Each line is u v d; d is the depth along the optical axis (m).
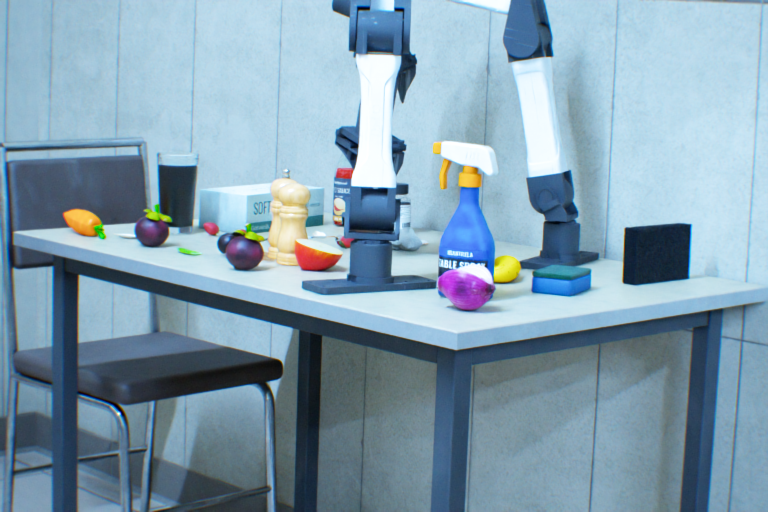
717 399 2.801
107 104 4.030
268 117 3.597
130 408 4.034
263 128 3.611
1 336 4.250
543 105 2.816
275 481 3.402
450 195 3.222
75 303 2.985
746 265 2.744
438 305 2.392
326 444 3.523
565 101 3.003
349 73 3.406
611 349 2.960
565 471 3.052
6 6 4.148
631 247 2.644
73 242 2.868
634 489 2.939
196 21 3.760
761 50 2.698
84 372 3.177
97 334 4.117
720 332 2.705
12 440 3.381
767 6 2.684
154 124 3.895
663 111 2.849
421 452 3.319
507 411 3.147
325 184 3.478
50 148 3.430
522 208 3.092
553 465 3.072
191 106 3.790
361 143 2.490
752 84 2.715
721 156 2.768
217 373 3.250
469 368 2.296
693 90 2.801
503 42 2.805
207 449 3.822
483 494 3.204
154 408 3.649
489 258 2.434
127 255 2.745
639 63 2.879
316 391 3.417
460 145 2.435
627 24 2.893
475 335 2.220
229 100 3.690
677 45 2.819
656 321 2.585
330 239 3.043
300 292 2.454
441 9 3.211
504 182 3.120
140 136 3.938
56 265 2.973
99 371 3.178
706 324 2.680
